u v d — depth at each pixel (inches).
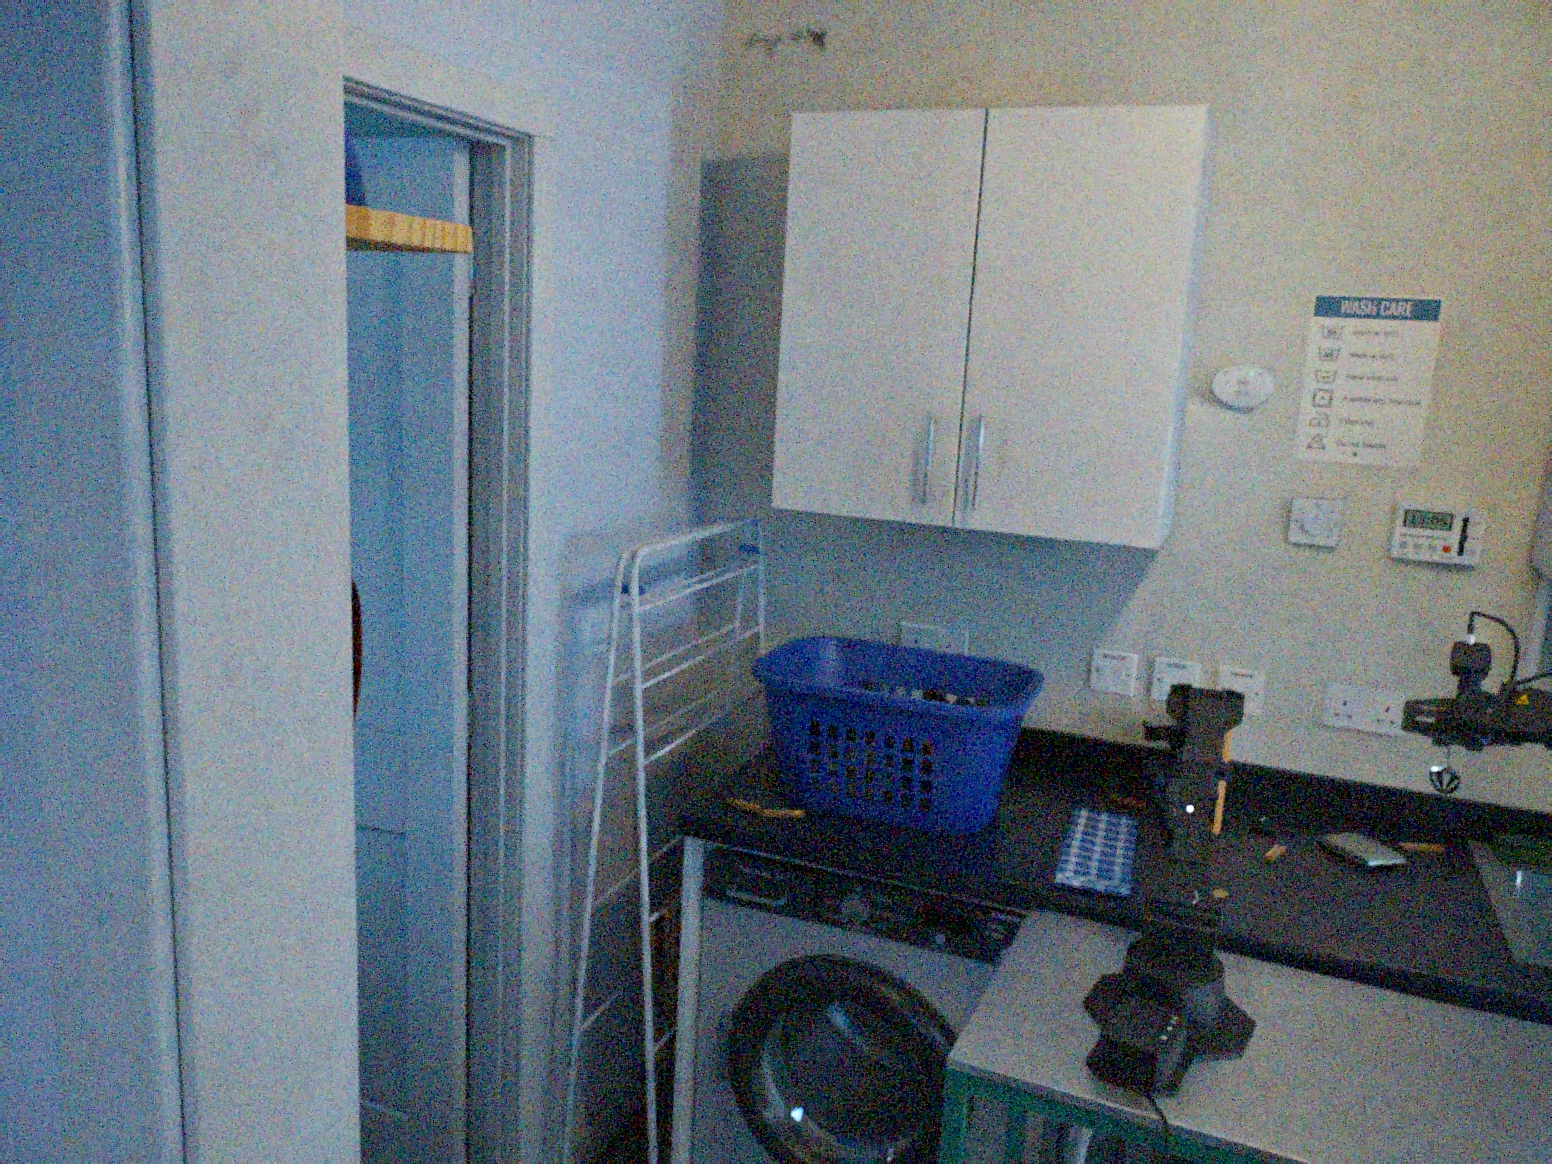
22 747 21.76
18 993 22.94
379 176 79.31
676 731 108.37
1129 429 81.01
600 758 86.63
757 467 105.20
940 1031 82.32
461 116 70.73
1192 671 93.84
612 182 87.02
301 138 21.05
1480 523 84.17
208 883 21.17
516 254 78.41
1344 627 89.55
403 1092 92.48
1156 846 83.58
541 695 85.59
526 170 77.27
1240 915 73.82
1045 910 75.12
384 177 79.18
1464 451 84.80
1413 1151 53.77
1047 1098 57.37
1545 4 78.96
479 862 87.64
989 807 84.32
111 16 17.75
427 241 29.52
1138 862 80.77
